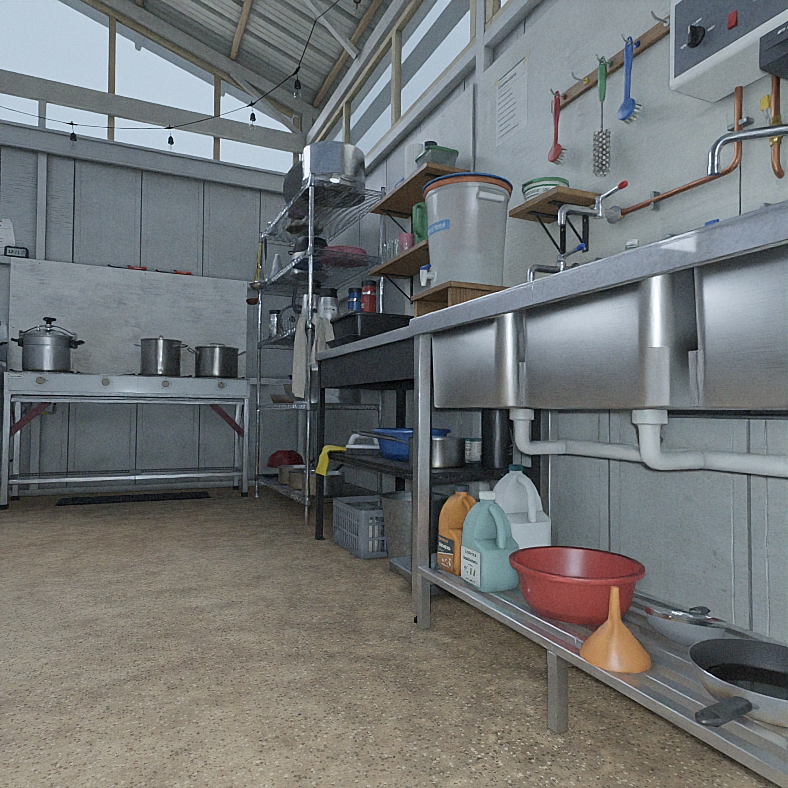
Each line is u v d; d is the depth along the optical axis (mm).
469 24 2647
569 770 1028
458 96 2728
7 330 4095
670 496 1612
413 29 3185
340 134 4288
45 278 4150
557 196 1750
